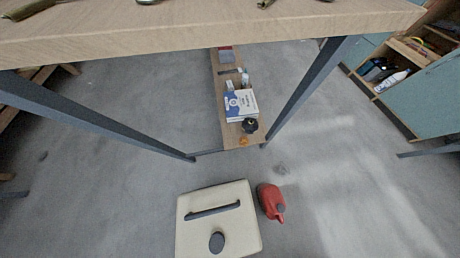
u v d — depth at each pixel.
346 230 0.682
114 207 0.713
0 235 0.636
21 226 0.658
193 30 0.113
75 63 1.377
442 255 0.633
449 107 0.742
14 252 0.606
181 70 1.345
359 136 0.981
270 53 1.547
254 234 0.445
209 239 0.415
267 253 0.629
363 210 0.730
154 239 0.647
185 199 0.495
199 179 0.799
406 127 0.976
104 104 1.091
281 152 0.902
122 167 0.826
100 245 0.630
